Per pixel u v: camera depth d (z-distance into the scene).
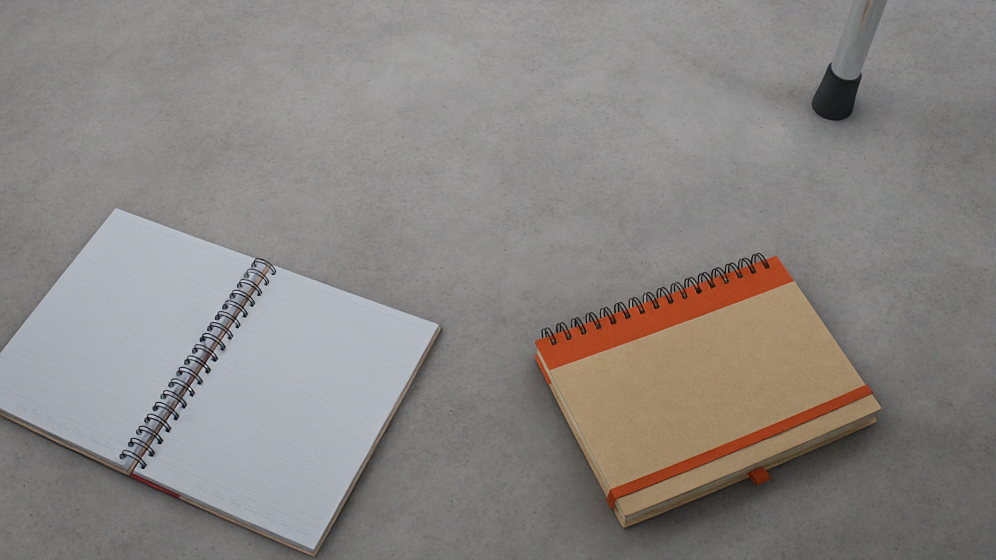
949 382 0.993
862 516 0.901
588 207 1.127
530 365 0.999
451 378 0.986
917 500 0.911
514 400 0.973
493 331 1.023
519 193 1.137
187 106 1.203
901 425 0.962
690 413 0.944
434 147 1.176
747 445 0.922
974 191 1.153
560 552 0.875
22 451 0.910
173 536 0.867
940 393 0.985
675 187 1.149
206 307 1.015
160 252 1.057
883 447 0.947
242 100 1.213
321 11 1.316
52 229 1.079
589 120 1.210
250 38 1.280
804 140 1.198
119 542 0.859
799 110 1.228
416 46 1.280
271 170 1.146
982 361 1.009
